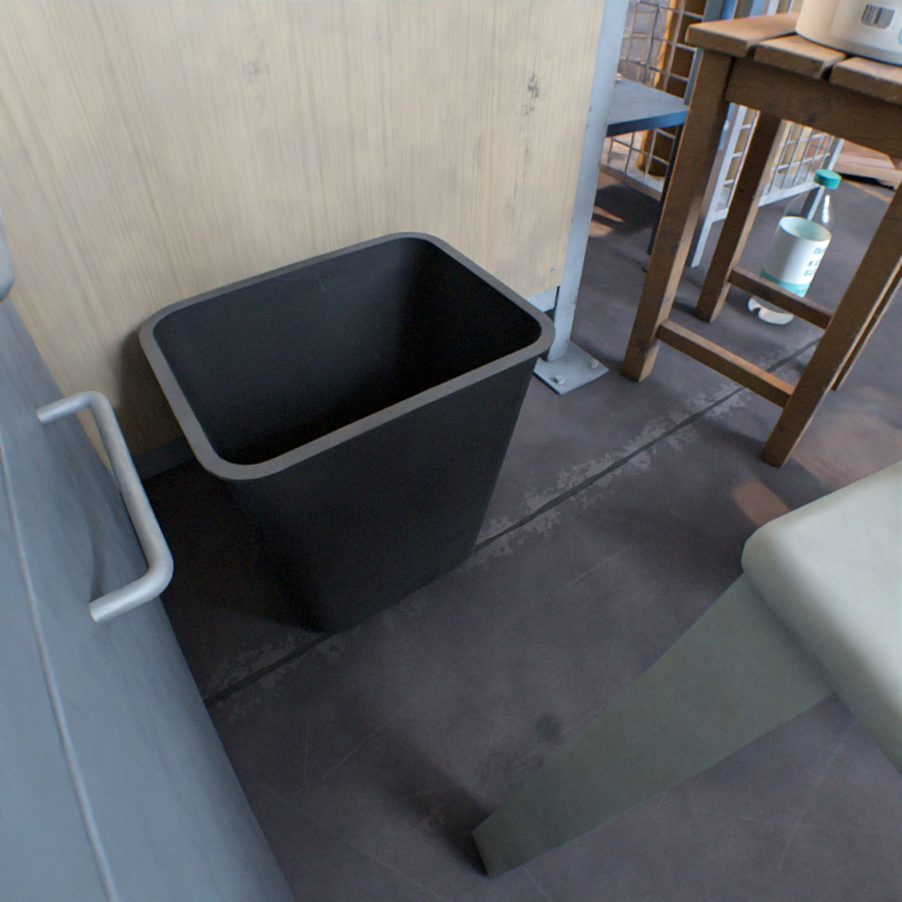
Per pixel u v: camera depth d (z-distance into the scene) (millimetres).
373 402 630
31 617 160
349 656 579
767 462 776
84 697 166
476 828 454
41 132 354
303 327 530
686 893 444
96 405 301
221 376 507
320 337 546
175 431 570
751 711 174
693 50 925
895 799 491
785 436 738
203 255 479
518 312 469
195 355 481
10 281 142
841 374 865
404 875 451
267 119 439
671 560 667
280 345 525
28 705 125
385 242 531
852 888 443
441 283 543
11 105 335
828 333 630
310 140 471
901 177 1479
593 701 556
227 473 339
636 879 452
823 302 1066
